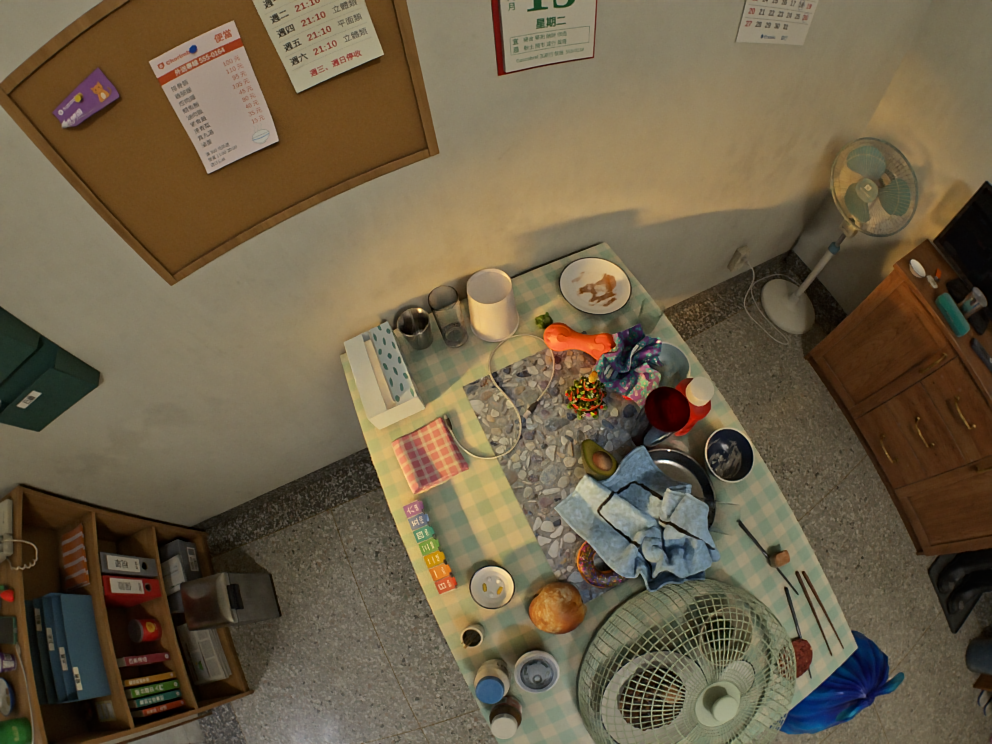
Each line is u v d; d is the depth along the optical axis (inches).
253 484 53.74
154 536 45.82
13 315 15.62
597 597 26.68
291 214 23.21
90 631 27.82
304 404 43.21
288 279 28.31
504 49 19.62
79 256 16.71
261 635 51.48
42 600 24.56
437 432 33.03
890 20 22.48
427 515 29.67
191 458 40.74
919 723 30.65
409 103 20.67
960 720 27.71
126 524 42.58
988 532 29.53
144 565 43.60
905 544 46.10
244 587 47.57
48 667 21.21
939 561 42.73
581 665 24.32
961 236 30.85
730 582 25.77
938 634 37.04
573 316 37.01
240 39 12.99
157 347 26.16
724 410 31.79
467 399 34.39
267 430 43.92
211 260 22.61
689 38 22.58
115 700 25.12
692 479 29.50
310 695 47.13
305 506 60.76
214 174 18.31
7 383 18.28
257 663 49.32
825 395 60.32
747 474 27.14
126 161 14.42
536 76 22.53
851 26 23.12
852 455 54.92
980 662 29.34
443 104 22.05
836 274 61.67
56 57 8.10
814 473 54.84
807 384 61.66
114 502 39.30
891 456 47.83
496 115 24.26
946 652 34.94
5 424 20.51
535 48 20.17
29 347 16.87
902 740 30.30
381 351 33.95
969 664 31.51
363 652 50.27
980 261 29.05
